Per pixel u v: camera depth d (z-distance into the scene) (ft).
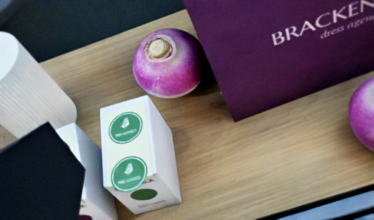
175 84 1.676
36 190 0.225
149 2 3.538
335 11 1.380
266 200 1.538
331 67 1.591
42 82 1.716
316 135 1.603
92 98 1.956
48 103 1.754
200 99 1.806
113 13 3.330
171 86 1.679
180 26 2.022
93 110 1.923
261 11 1.311
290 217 1.292
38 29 2.968
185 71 1.667
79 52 2.111
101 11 3.245
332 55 1.542
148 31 2.059
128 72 1.973
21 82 1.623
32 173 0.227
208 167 1.654
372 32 1.497
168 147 1.648
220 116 1.744
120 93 1.929
